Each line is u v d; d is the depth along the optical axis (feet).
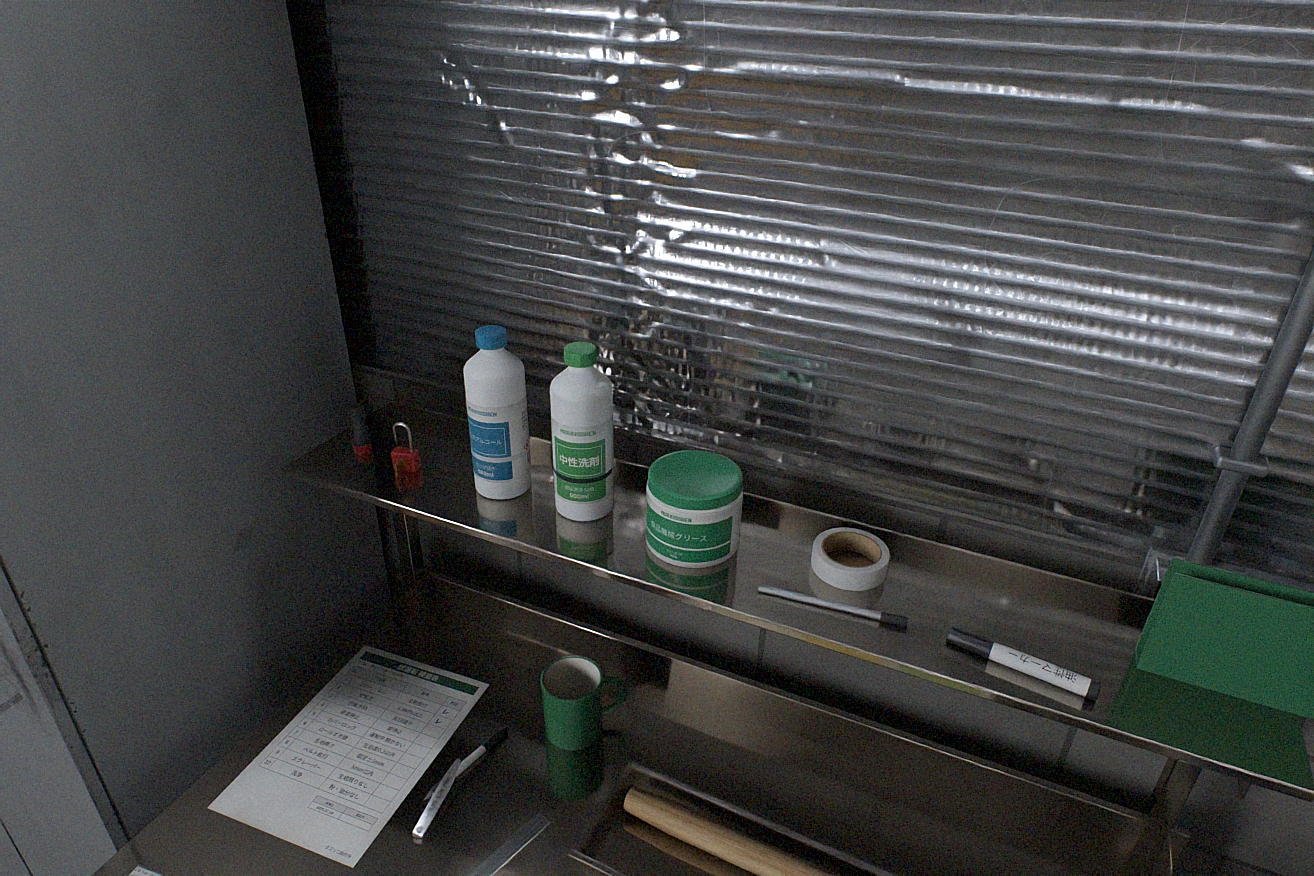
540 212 3.512
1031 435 3.069
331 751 3.725
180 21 3.067
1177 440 2.867
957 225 2.853
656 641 4.377
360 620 4.786
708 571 3.084
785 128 2.946
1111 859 3.361
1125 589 3.183
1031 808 3.483
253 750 3.724
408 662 4.195
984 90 2.641
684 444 3.737
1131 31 2.421
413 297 4.014
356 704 3.958
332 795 3.534
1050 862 3.344
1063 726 3.571
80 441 3.082
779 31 2.813
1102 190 2.629
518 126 3.376
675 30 2.952
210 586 3.768
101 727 3.428
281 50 3.478
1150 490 2.980
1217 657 2.582
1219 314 2.647
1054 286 2.811
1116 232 2.665
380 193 3.817
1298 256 2.495
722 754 3.759
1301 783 2.341
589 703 3.640
